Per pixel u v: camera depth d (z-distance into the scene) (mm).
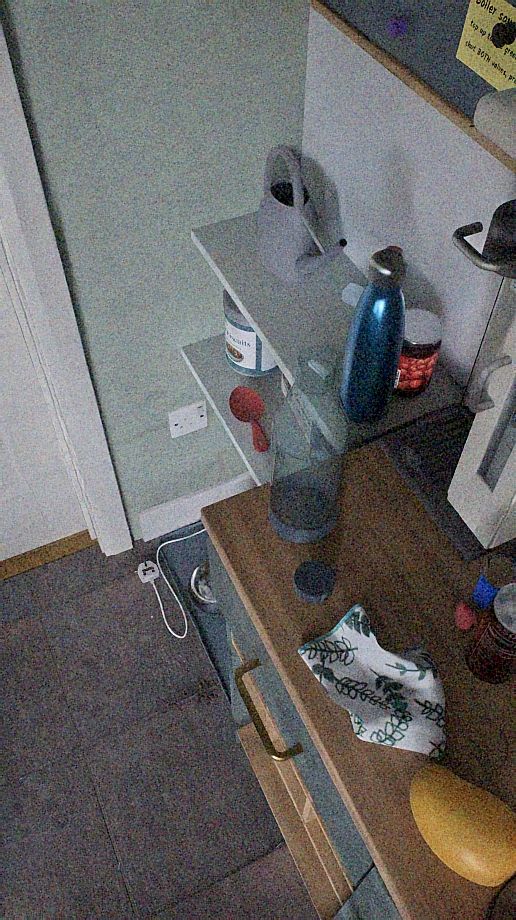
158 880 1427
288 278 1165
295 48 1102
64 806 1506
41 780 1536
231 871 1439
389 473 913
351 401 957
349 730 721
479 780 694
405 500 888
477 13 759
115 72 1012
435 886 641
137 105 1060
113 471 1620
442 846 619
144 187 1161
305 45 1105
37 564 1842
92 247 1199
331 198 1202
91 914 1392
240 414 1336
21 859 1447
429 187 951
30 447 1591
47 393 1452
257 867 1442
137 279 1287
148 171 1144
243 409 1347
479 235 892
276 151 1093
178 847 1463
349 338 895
